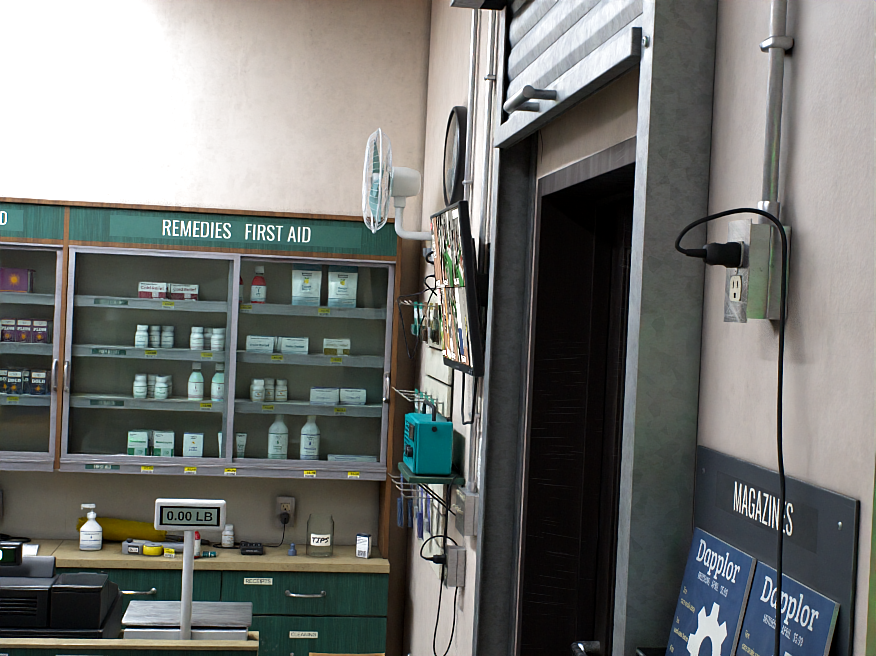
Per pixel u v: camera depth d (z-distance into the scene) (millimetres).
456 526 3482
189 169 4887
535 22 2547
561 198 2738
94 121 4838
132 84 4853
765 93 1507
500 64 2838
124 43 4846
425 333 3985
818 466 1318
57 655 2861
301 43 4932
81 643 2870
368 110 4971
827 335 1310
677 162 1681
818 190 1348
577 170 2411
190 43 4878
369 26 4965
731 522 1542
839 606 1244
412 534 4858
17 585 3068
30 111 4807
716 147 1668
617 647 1716
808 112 1382
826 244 1322
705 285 1687
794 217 1407
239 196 4913
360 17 4960
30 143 4809
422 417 3765
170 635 3172
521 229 2869
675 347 1686
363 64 4965
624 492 1715
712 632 1521
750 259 1407
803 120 1394
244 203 4916
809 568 1317
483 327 3438
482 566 2873
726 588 1511
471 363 3063
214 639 3186
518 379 2875
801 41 1409
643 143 1697
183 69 4877
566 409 2748
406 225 4999
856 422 1238
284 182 4935
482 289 3302
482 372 3043
